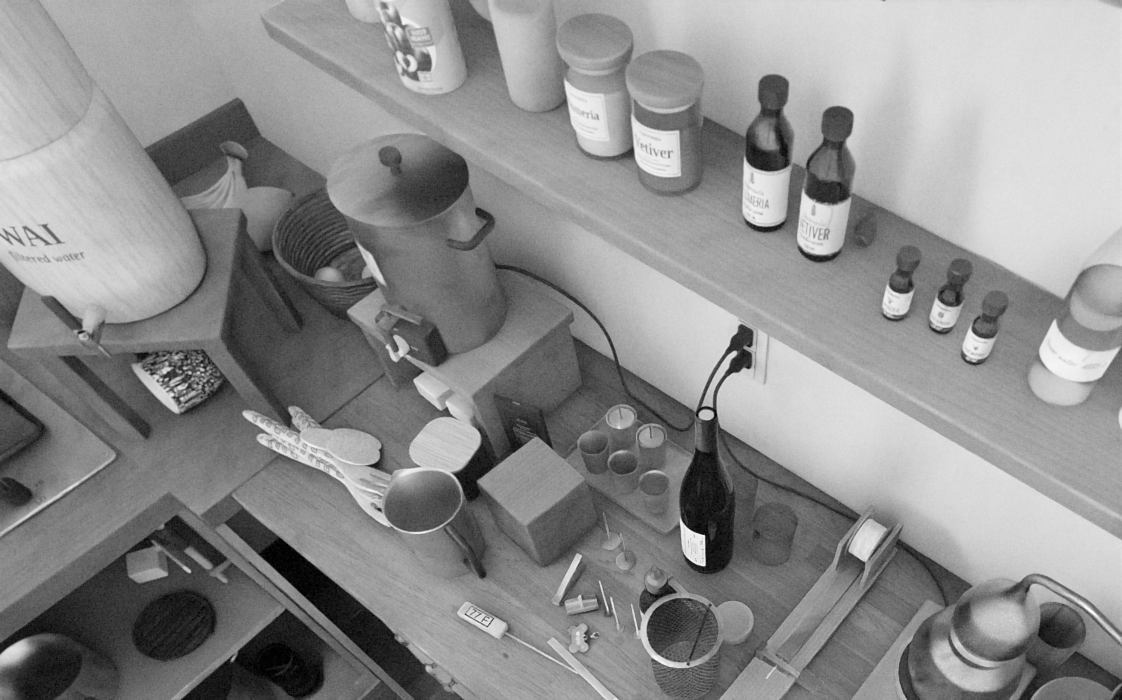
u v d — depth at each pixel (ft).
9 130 2.634
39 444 3.774
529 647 3.407
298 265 4.124
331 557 3.576
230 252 3.500
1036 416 2.056
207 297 3.382
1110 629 2.291
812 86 2.263
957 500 3.223
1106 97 1.829
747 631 3.375
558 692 3.321
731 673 3.376
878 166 2.315
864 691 3.134
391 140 3.052
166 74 4.329
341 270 4.326
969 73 1.973
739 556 3.625
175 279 3.267
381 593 3.503
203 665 4.756
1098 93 1.833
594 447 3.777
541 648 3.406
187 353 3.739
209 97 4.535
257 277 3.829
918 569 3.618
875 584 3.579
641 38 2.517
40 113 2.668
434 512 3.532
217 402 3.939
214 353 3.395
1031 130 1.979
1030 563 3.227
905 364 2.123
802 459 3.716
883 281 2.257
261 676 6.011
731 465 3.846
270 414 3.761
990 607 2.511
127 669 4.733
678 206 2.374
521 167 2.433
